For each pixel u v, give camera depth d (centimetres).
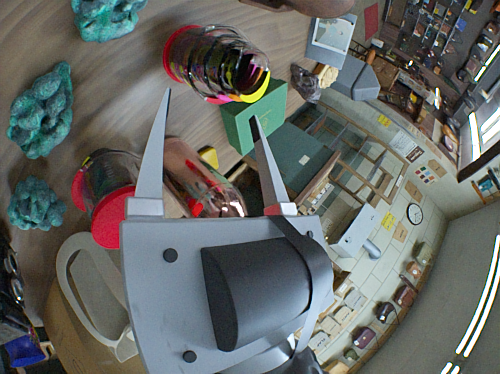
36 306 15.7
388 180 188.8
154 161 9.8
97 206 12.9
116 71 14.0
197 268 7.1
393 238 168.6
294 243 8.9
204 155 35.1
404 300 130.6
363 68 126.7
